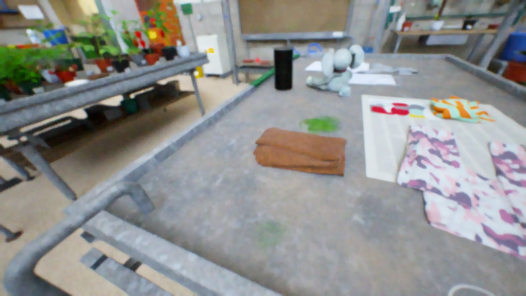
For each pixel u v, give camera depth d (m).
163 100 2.094
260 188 0.426
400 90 0.911
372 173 0.449
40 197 1.397
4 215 1.275
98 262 0.405
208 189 0.431
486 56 1.329
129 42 1.873
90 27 6.233
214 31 4.067
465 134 0.568
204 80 3.993
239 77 4.064
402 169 0.444
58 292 0.248
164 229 0.352
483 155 0.484
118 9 3.896
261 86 1.073
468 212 0.349
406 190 0.402
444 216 0.337
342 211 0.366
